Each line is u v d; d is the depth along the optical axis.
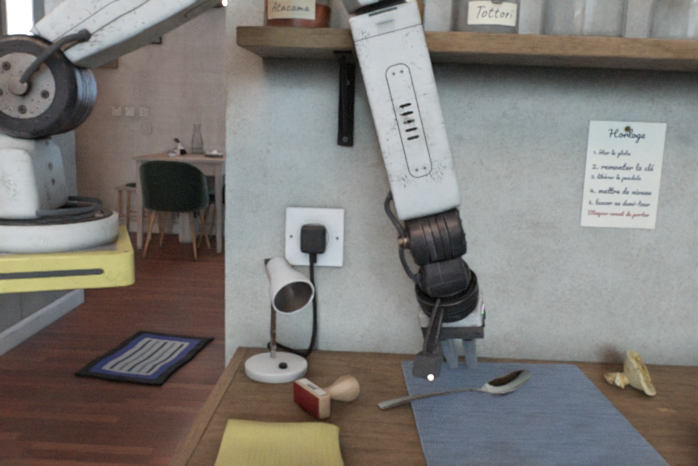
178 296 4.124
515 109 0.925
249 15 0.917
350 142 0.933
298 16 0.788
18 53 0.562
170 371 2.918
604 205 0.942
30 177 0.575
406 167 0.657
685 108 0.916
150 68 5.939
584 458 0.688
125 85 5.973
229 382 0.861
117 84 5.974
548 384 0.878
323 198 0.956
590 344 0.979
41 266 0.564
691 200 0.937
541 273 0.963
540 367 0.938
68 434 2.349
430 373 0.666
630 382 0.868
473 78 0.920
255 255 0.974
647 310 0.967
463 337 0.751
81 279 0.578
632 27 0.900
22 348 3.158
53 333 3.380
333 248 0.959
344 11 0.911
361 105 0.932
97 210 0.648
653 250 0.951
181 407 2.595
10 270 0.556
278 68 0.927
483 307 0.748
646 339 0.974
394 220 0.694
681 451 0.717
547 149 0.933
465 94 0.924
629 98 0.917
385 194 0.952
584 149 0.931
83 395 2.671
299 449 0.654
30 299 3.337
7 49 0.561
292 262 0.965
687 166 0.929
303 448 0.655
